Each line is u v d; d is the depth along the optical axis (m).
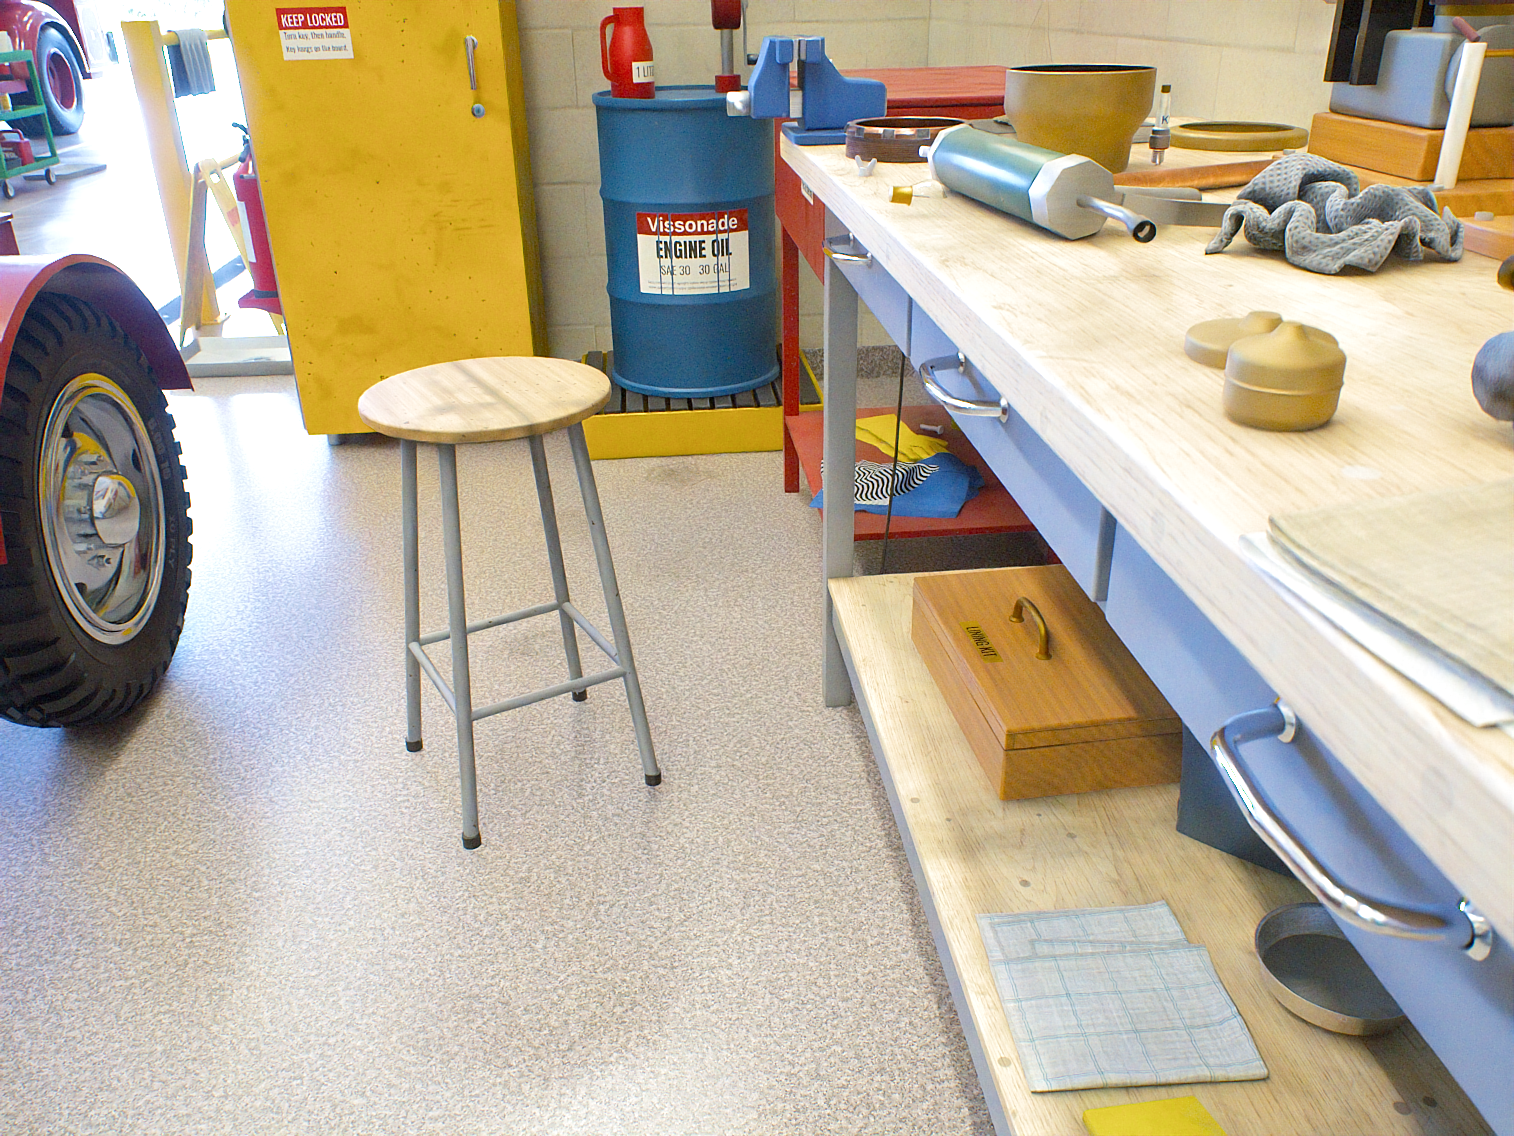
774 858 1.702
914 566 2.548
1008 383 0.695
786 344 2.774
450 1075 1.372
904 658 1.709
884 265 1.035
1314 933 1.184
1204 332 0.644
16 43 10.547
